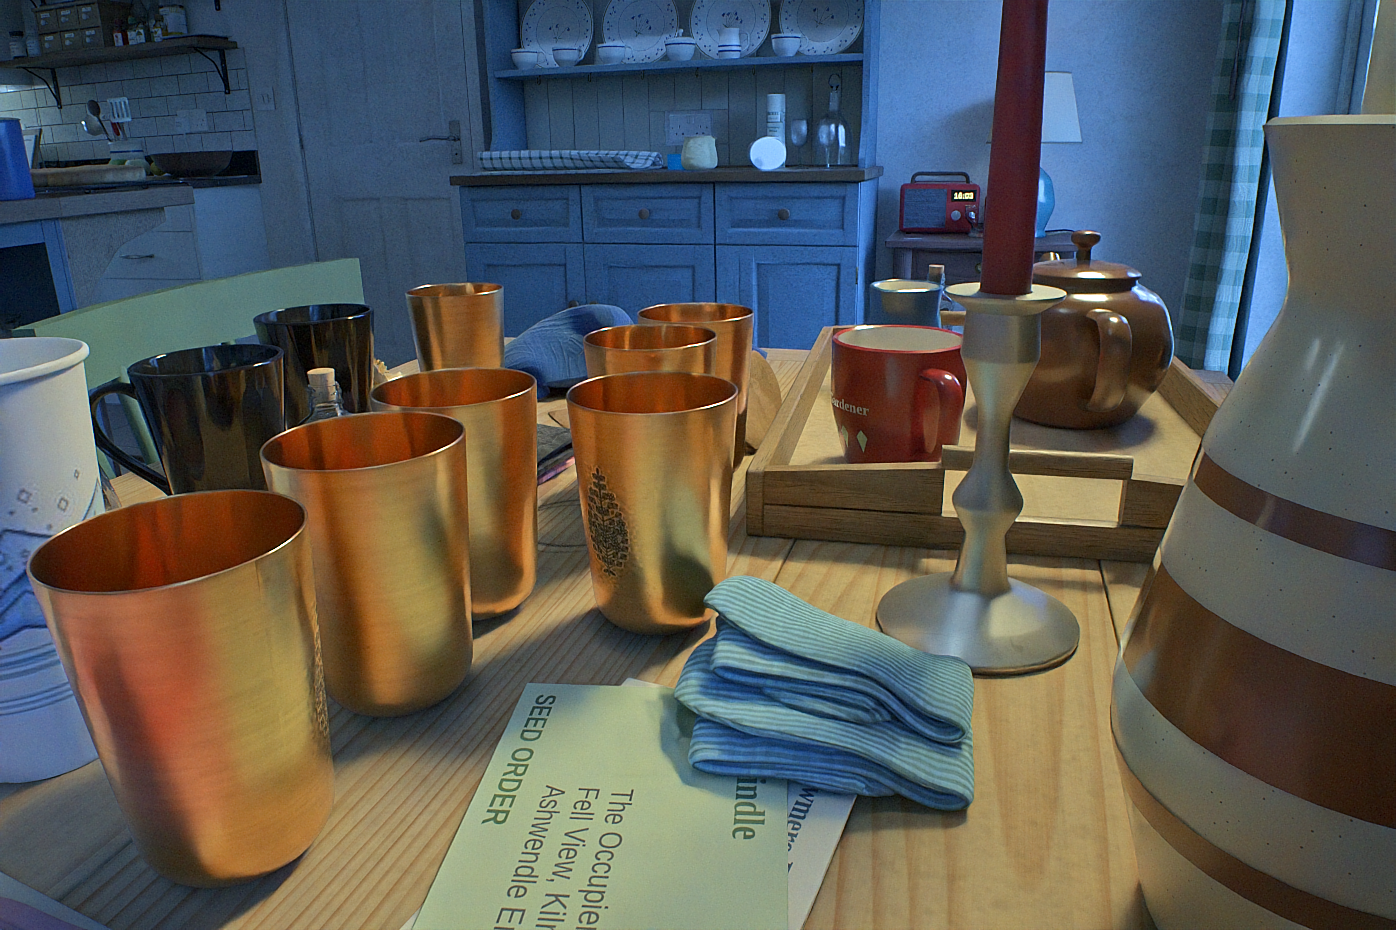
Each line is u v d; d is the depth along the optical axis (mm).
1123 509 495
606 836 302
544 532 562
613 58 2911
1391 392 184
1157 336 669
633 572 416
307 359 684
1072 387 675
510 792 323
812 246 2656
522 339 881
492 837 302
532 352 869
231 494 308
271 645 265
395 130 3367
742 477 647
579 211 2825
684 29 2980
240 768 267
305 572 278
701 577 424
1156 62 2639
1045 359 676
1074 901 278
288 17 3342
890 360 572
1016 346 384
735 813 311
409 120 3338
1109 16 2636
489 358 740
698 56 2995
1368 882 190
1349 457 189
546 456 630
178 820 265
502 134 3091
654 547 409
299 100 3437
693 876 284
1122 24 2633
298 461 378
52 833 312
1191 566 225
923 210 2813
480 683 404
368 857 303
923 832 310
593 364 523
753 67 2773
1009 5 352
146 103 3682
